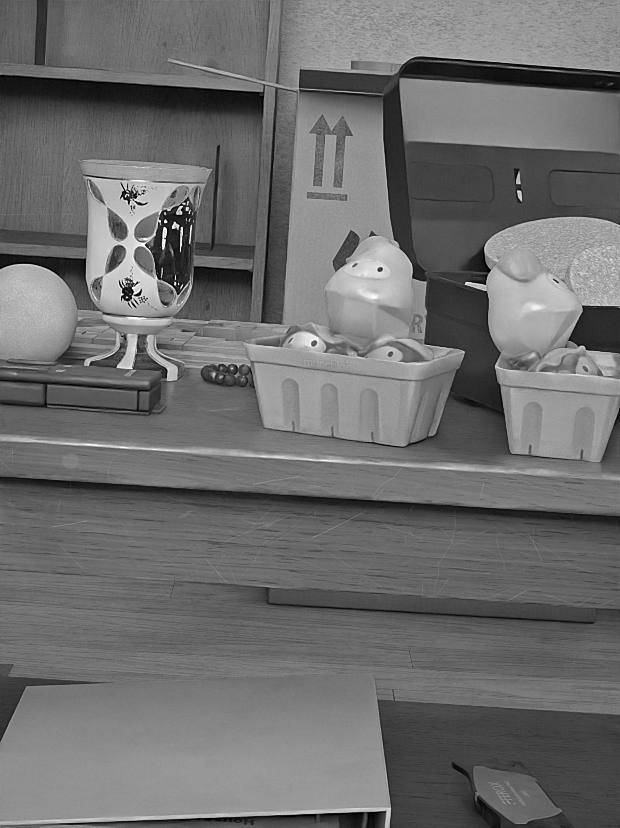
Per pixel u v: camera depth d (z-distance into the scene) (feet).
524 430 3.635
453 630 7.836
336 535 3.663
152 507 3.653
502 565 3.674
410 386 3.597
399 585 3.679
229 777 4.294
